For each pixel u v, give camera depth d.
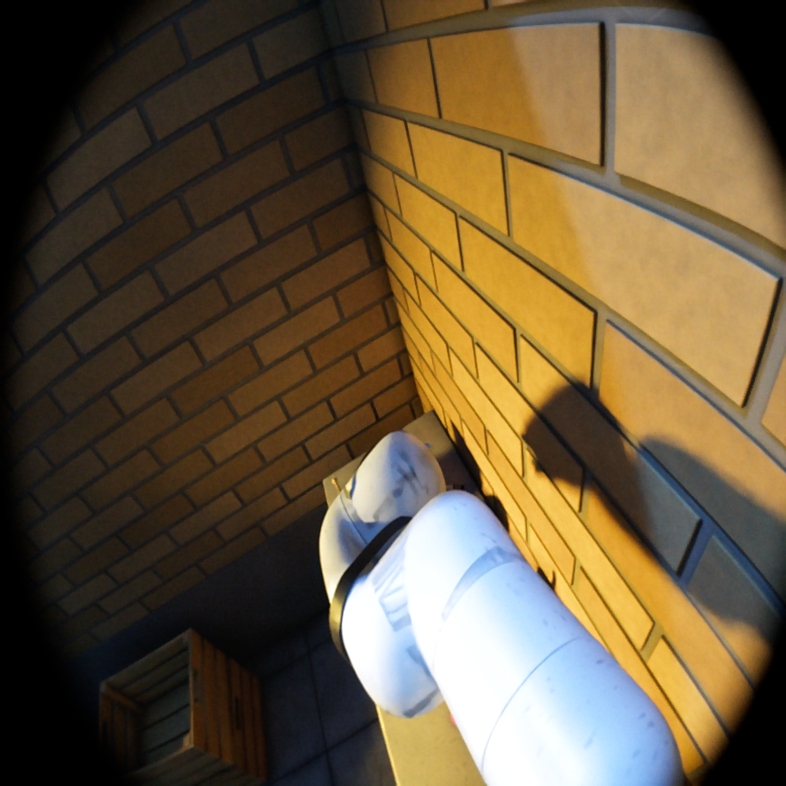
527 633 0.166
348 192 0.829
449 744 0.556
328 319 0.945
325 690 1.298
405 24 0.374
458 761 0.538
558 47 0.207
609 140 0.205
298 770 1.154
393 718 0.600
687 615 0.277
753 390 0.170
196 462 0.969
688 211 0.174
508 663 0.160
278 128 0.717
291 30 0.648
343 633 0.240
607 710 0.132
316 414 1.057
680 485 0.246
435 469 0.309
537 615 0.173
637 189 0.199
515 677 0.155
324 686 1.308
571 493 0.409
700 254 0.172
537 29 0.216
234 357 0.890
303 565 1.314
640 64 0.163
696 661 0.280
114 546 0.971
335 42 0.638
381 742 1.154
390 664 0.209
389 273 0.928
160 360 0.817
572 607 0.531
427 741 0.566
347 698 1.264
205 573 1.155
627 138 0.188
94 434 0.820
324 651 1.387
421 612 0.208
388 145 0.579
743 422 0.182
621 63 0.173
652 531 0.289
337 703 1.261
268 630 1.403
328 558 0.283
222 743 1.004
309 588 1.384
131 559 1.013
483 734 0.156
